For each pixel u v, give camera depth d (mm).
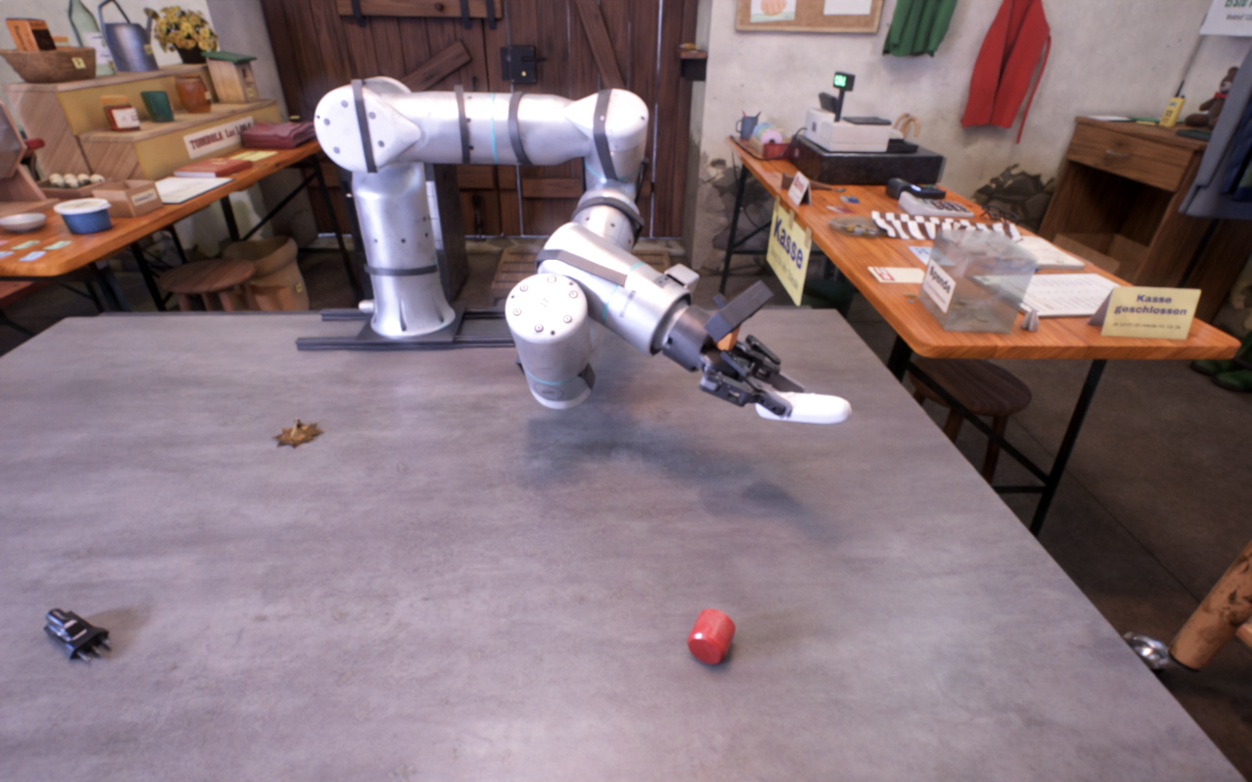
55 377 1073
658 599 688
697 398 1048
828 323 1312
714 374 718
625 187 1012
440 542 756
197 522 778
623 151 955
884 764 540
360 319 1285
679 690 596
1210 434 2248
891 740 558
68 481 841
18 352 1147
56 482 839
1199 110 2819
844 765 539
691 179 3524
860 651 636
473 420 981
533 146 964
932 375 1666
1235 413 2372
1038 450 2147
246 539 755
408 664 615
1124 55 2970
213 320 1276
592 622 660
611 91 952
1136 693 601
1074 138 3103
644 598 689
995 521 803
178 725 559
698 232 3406
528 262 3598
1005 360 2710
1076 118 3083
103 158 1969
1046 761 544
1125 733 567
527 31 3328
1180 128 2787
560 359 785
